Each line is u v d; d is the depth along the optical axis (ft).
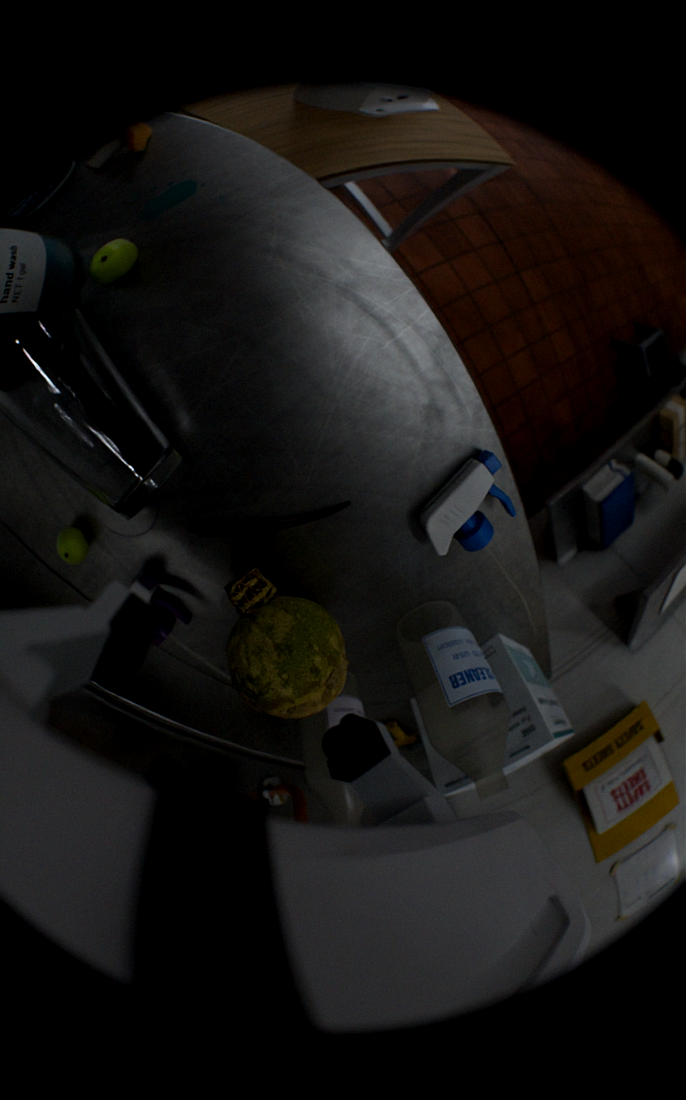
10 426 0.470
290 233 0.383
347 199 1.623
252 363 0.573
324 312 0.521
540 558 3.539
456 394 0.664
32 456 0.554
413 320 0.544
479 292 2.438
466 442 0.748
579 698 2.200
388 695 1.538
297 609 0.789
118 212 0.209
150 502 0.732
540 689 1.142
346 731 0.278
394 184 1.435
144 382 0.544
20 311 0.194
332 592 1.013
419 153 0.322
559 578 3.176
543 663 1.738
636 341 2.439
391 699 1.576
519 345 2.869
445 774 1.168
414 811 0.198
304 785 1.312
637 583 2.299
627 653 2.032
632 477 2.152
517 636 1.404
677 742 1.002
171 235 0.322
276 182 0.272
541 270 2.067
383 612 1.108
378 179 1.386
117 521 0.745
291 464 0.736
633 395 2.950
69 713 0.641
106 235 0.249
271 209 0.330
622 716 1.711
